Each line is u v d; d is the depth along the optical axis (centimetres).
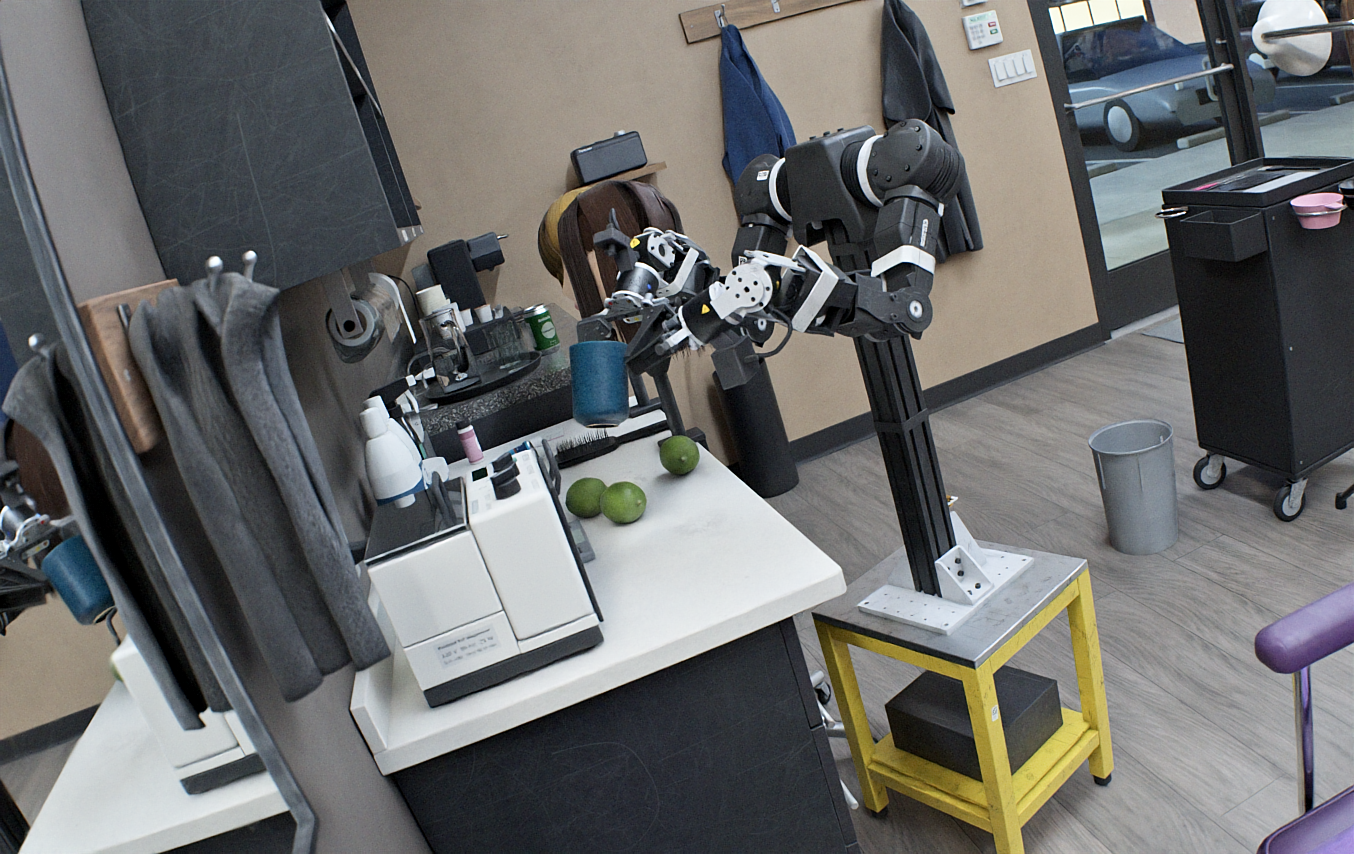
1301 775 95.0
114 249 74.0
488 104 320.2
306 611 72.3
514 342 279.5
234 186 86.2
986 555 165.8
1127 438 246.2
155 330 65.9
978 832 168.9
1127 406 329.9
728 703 112.1
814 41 341.5
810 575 109.4
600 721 108.7
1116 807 162.0
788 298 117.0
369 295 137.4
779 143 334.5
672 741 111.6
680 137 338.5
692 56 332.6
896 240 123.4
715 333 116.3
